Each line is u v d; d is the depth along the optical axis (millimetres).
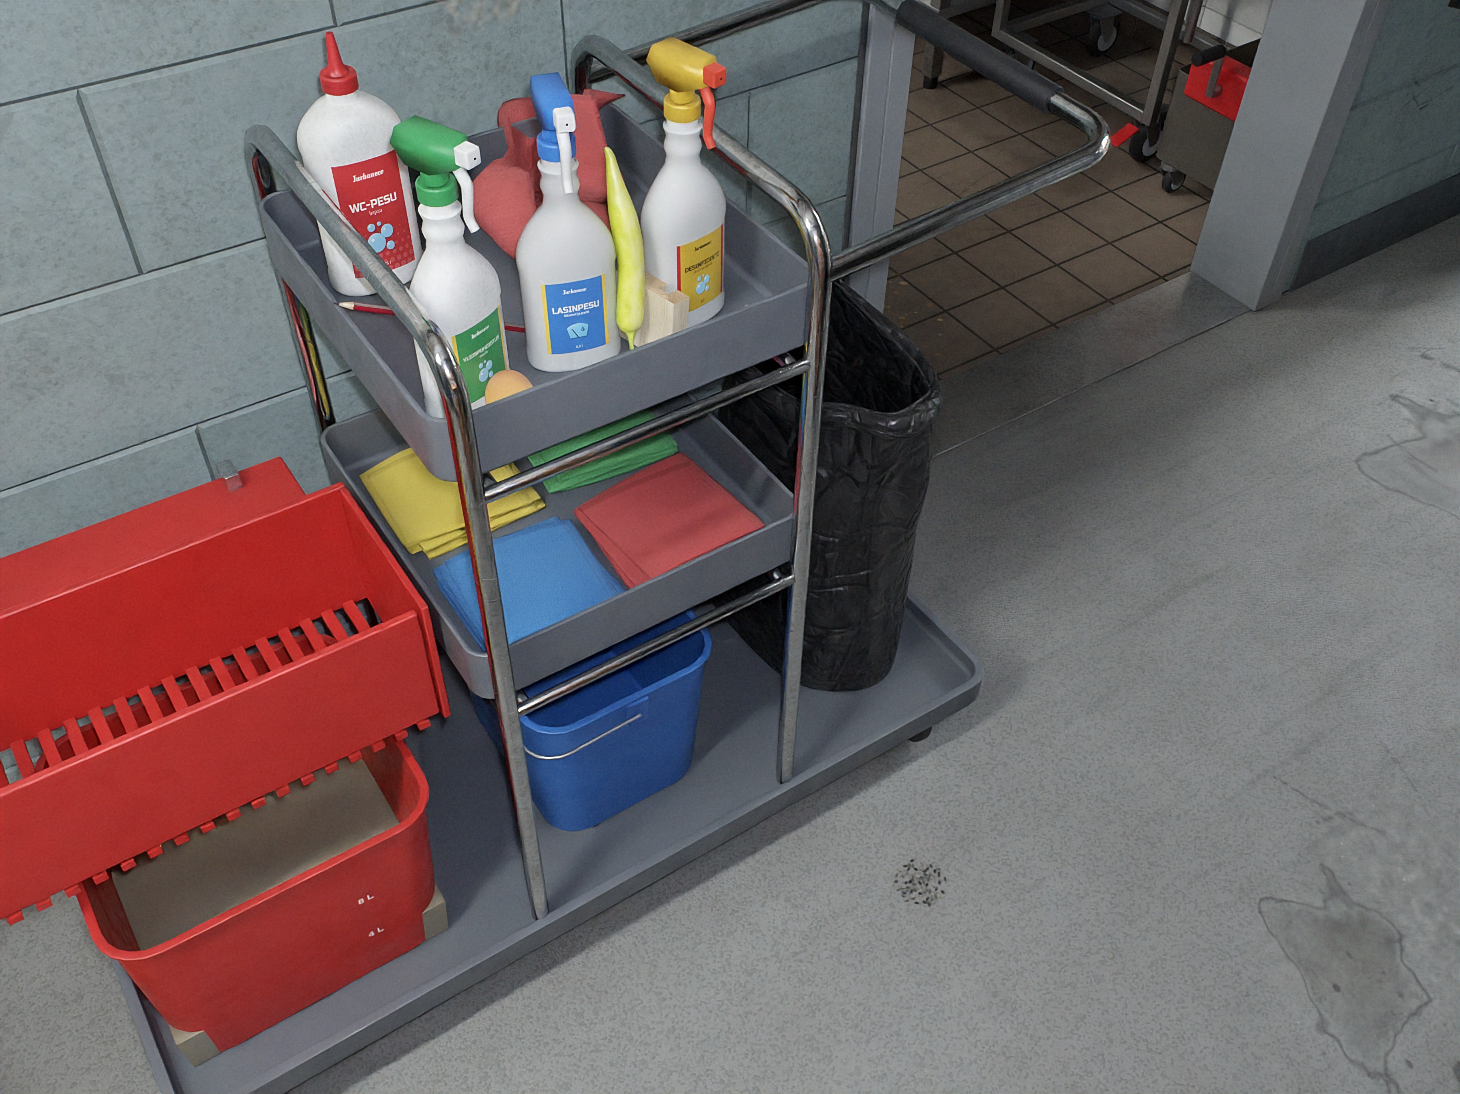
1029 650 2132
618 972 1747
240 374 1550
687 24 1600
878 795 1940
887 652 1823
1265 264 2695
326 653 1284
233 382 1551
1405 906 1832
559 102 1058
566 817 1687
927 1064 1670
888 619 1788
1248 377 2616
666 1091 1642
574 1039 1685
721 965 1756
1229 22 3350
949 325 2722
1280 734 2026
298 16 1344
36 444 1465
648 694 1573
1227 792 1953
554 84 1081
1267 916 1817
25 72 1241
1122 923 1806
